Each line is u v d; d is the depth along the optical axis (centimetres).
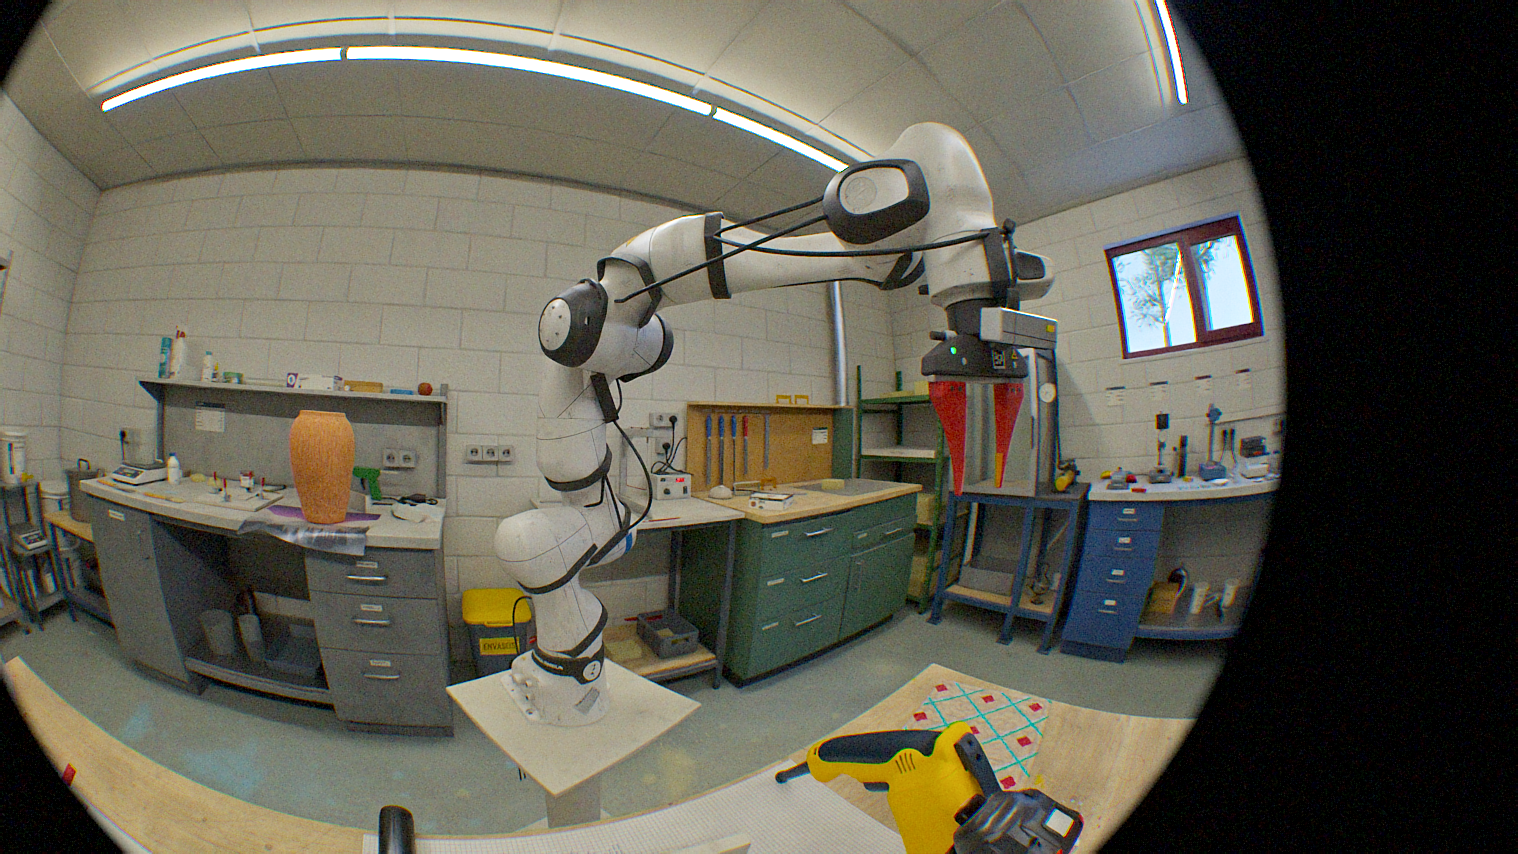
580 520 62.3
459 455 191.3
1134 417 105.0
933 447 249.0
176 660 75.7
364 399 174.9
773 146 177.1
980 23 66.6
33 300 61.4
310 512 111.0
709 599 191.1
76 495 76.1
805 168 191.5
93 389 111.6
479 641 151.7
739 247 40.4
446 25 105.1
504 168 206.8
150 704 53.7
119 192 117.3
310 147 160.4
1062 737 14.4
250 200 159.3
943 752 14.3
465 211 200.9
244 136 134.2
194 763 44.1
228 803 12.5
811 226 257.3
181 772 35.6
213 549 125.9
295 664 110.6
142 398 129.3
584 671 57.9
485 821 76.1
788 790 28.5
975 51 80.3
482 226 203.4
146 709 49.4
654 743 124.0
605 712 59.2
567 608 58.3
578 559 59.5
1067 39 45.0
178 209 140.2
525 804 87.1
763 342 255.4
